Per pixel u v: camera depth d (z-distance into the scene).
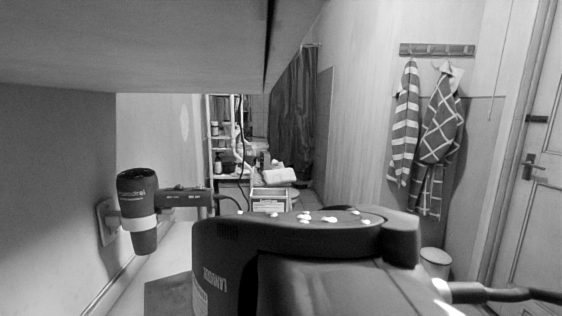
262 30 0.088
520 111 1.389
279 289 0.076
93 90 0.493
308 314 0.055
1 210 0.336
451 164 1.812
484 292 0.095
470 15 1.587
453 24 1.594
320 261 0.085
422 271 0.081
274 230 0.093
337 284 0.062
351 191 2.340
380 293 0.055
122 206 0.516
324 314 0.052
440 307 0.052
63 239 0.441
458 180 1.798
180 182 1.074
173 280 0.641
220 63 0.158
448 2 1.563
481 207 1.610
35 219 0.386
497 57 1.497
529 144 1.393
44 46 0.115
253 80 0.267
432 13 1.573
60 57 0.142
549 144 1.307
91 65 0.171
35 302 0.386
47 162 0.408
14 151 0.354
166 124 0.919
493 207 1.525
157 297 0.583
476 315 1.594
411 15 1.569
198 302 0.132
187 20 0.078
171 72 0.205
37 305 0.389
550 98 1.291
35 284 0.386
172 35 0.095
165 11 0.070
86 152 0.499
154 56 0.137
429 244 1.957
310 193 3.776
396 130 1.646
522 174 1.427
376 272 0.067
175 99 1.016
